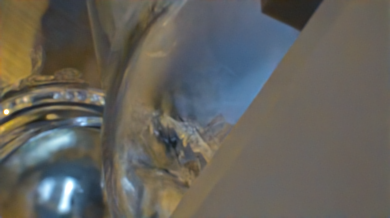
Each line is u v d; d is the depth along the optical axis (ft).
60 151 1.624
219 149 0.169
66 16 1.622
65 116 1.425
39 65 1.607
